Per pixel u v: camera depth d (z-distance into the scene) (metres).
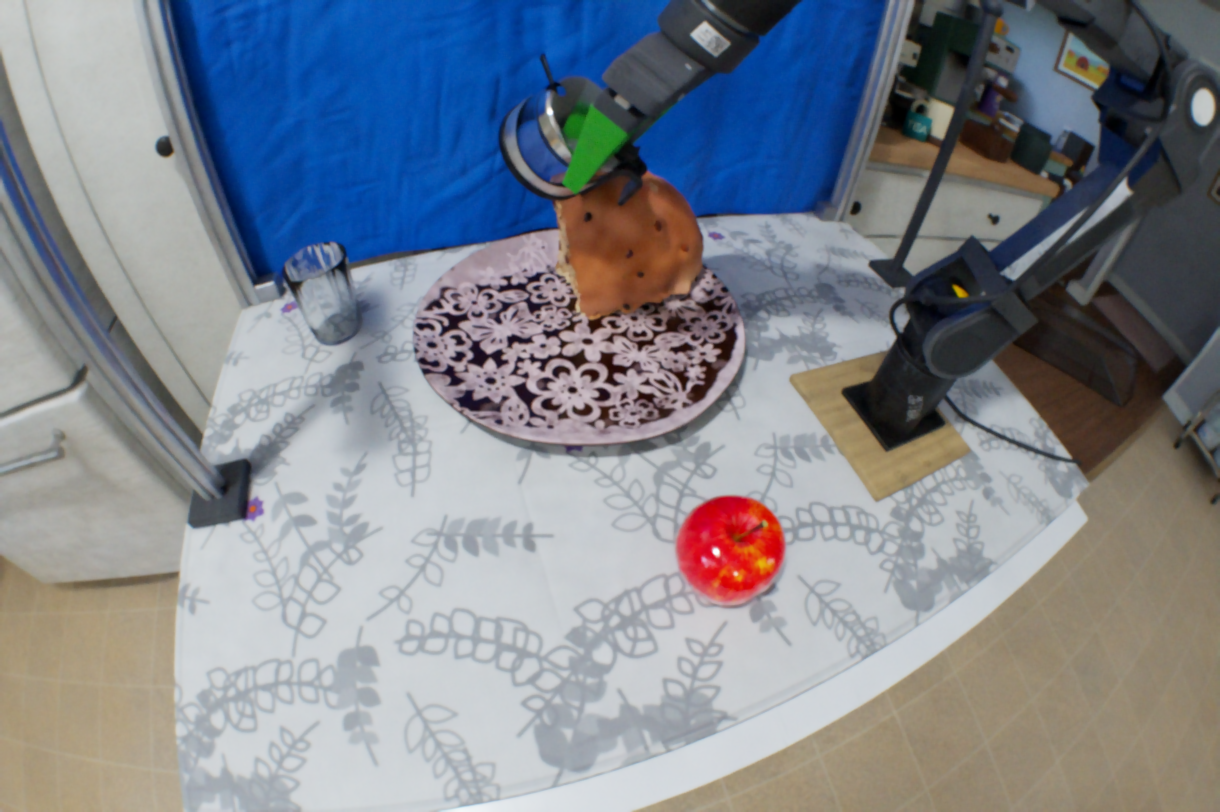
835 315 0.548
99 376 0.207
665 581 0.331
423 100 0.447
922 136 0.763
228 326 0.651
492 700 0.270
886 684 0.278
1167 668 0.763
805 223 0.709
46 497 0.555
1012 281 0.276
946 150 0.459
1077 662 0.873
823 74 0.539
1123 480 1.320
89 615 0.821
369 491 0.363
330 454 0.384
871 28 0.495
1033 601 1.026
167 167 0.424
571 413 0.415
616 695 0.277
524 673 0.283
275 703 0.245
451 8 0.374
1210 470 1.357
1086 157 1.832
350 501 0.356
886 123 0.782
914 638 0.300
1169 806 0.426
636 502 0.372
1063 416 1.548
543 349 0.470
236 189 0.431
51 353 0.402
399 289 0.539
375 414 0.415
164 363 0.636
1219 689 0.608
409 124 0.465
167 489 0.679
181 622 0.267
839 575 0.334
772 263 0.614
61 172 0.334
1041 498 0.379
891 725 0.854
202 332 0.637
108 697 0.695
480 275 0.534
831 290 0.584
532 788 0.234
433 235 0.586
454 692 0.271
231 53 0.316
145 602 0.900
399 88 0.429
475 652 0.290
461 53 0.417
